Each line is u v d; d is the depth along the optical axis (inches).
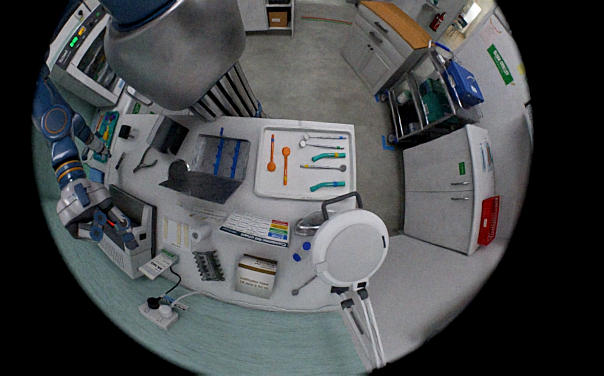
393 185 48.49
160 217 16.78
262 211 17.20
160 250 15.00
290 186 17.94
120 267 8.57
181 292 11.75
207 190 13.53
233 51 13.88
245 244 15.86
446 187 24.98
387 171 50.41
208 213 16.75
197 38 9.48
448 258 14.03
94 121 23.48
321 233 8.35
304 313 12.13
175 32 7.40
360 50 55.62
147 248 13.15
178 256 14.92
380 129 55.98
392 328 5.41
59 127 2.38
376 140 54.58
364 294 5.86
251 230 13.64
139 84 8.10
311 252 8.08
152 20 5.52
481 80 18.99
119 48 5.26
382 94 58.70
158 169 19.18
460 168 21.27
